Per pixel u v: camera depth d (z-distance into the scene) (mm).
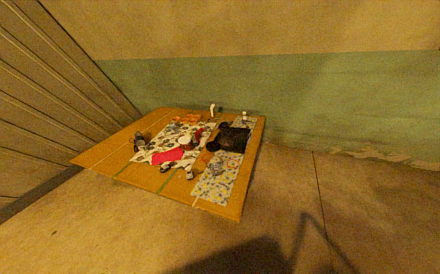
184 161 705
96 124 1325
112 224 905
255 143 787
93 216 956
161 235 835
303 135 1176
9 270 749
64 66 1025
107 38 938
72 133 1176
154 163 701
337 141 1111
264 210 911
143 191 1089
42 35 891
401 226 790
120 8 744
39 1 856
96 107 1285
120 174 668
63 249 810
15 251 819
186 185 593
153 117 1144
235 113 1202
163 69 1022
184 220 895
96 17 831
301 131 1140
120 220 922
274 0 540
